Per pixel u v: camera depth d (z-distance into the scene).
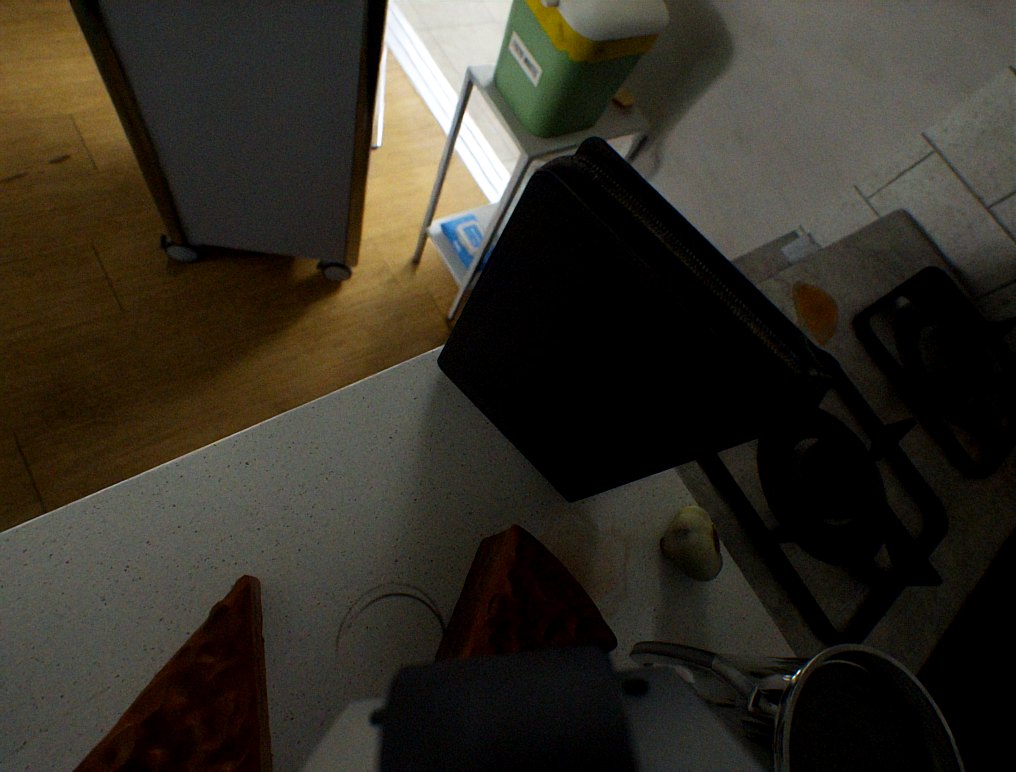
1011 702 0.544
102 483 1.010
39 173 1.199
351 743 0.116
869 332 0.580
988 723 0.537
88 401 1.056
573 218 0.201
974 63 0.627
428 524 0.327
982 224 0.672
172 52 0.751
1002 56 0.606
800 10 0.750
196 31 0.725
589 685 0.097
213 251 1.259
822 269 0.613
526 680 0.099
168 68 0.774
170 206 1.040
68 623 0.255
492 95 0.895
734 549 0.430
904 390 0.576
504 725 0.092
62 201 1.191
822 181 0.815
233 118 0.860
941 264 0.700
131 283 1.170
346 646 0.288
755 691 0.255
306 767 0.108
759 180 0.895
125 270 1.177
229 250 1.272
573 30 0.710
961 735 0.541
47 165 1.212
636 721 0.111
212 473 0.300
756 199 0.912
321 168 0.970
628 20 0.723
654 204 0.212
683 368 0.209
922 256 0.693
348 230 1.134
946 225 0.702
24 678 0.243
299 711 0.271
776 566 0.437
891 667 0.251
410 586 0.310
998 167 0.638
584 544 0.354
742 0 0.806
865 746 0.240
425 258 1.442
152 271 1.195
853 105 0.743
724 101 0.890
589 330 0.233
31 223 1.152
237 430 1.123
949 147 0.668
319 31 0.732
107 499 0.280
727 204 0.960
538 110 0.839
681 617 0.356
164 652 0.263
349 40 0.746
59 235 1.161
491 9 1.960
